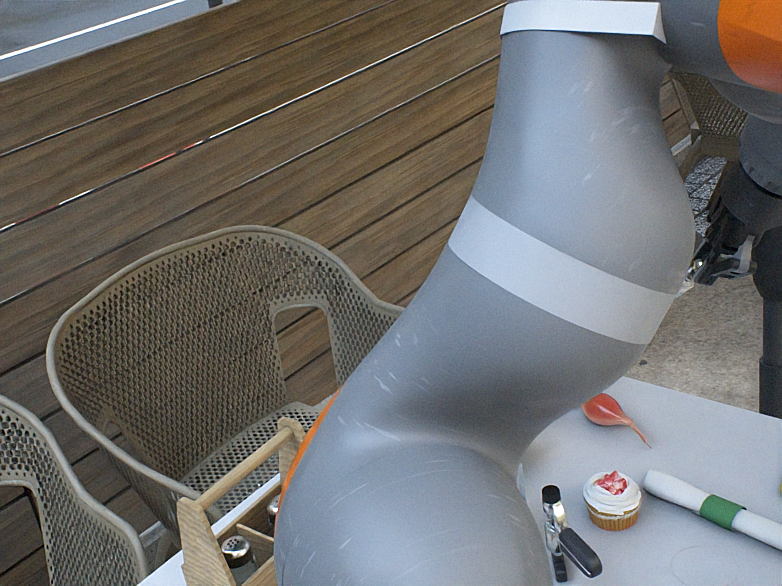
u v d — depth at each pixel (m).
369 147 2.565
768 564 1.134
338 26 2.405
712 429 1.355
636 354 0.597
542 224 0.560
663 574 1.143
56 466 1.587
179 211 2.165
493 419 0.649
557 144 0.564
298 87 2.348
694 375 2.695
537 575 0.610
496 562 0.591
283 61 2.300
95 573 1.529
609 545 1.194
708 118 3.132
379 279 2.693
